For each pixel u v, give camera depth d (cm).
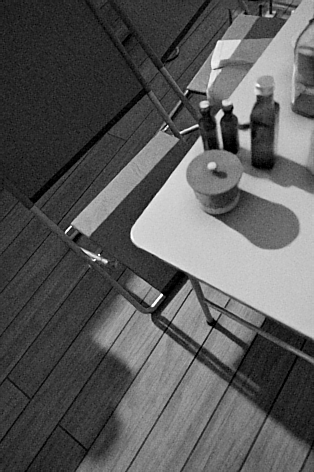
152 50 125.8
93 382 136.8
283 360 126.4
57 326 151.0
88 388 136.2
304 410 118.0
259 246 72.9
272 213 75.8
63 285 159.7
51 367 143.1
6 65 99.9
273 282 68.8
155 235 79.4
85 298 154.4
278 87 92.6
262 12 221.3
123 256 108.9
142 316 145.1
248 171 82.2
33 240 175.3
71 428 130.7
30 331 152.5
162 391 130.0
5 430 135.4
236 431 119.3
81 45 109.7
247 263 71.8
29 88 104.2
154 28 126.4
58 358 144.3
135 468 120.4
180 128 189.8
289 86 92.0
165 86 208.1
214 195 71.3
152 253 77.6
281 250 71.5
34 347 148.7
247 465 114.2
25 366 145.6
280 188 78.3
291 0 220.9
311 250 70.2
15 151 105.4
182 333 138.4
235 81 134.1
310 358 101.5
